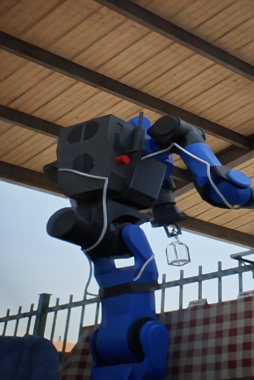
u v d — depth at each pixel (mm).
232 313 1799
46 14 6363
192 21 6693
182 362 1814
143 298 1847
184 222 10188
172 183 2284
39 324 3834
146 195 1965
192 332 1855
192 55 7144
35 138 8023
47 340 2648
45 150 8268
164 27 6538
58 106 7559
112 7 6155
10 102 7404
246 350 1692
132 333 1736
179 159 8888
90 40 6721
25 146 8136
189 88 7609
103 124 1963
